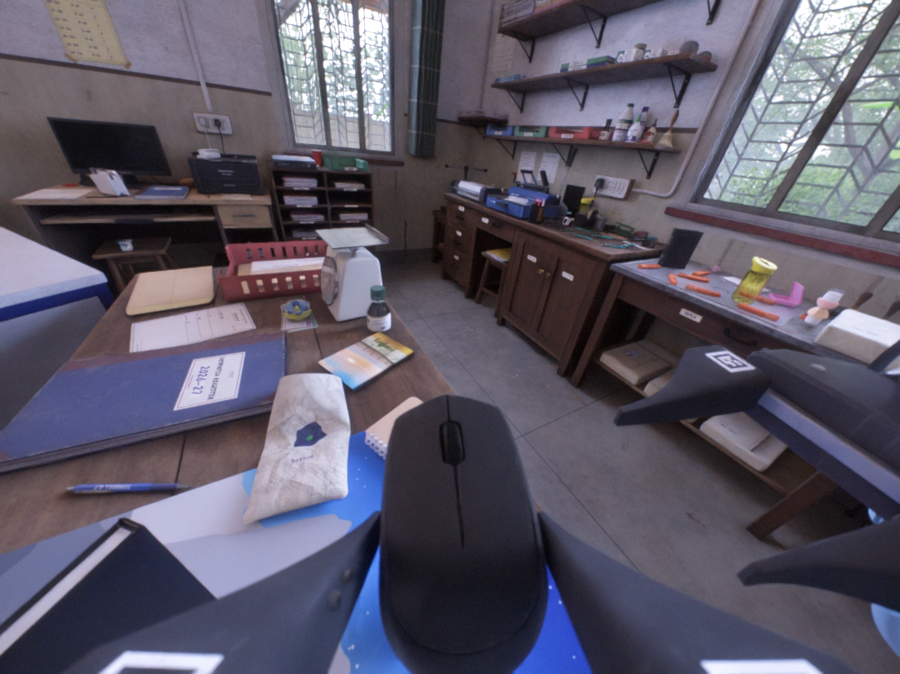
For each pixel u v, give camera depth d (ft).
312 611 0.214
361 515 1.175
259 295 2.528
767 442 3.864
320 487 1.173
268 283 2.511
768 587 3.210
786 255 4.216
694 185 4.983
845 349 2.736
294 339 2.118
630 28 5.345
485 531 0.324
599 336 5.097
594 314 5.418
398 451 0.393
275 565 1.011
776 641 0.176
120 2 5.226
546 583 0.328
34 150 5.578
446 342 6.661
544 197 6.240
